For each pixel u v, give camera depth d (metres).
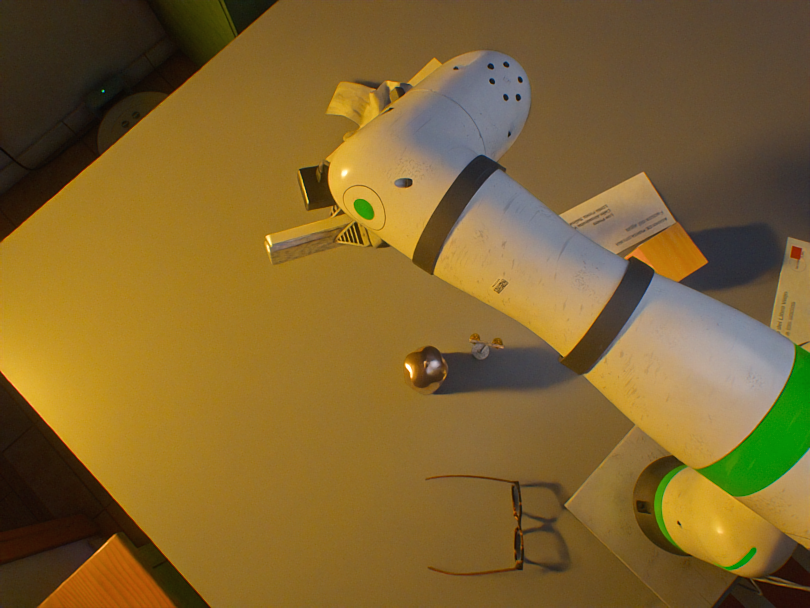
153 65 2.129
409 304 1.106
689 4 1.225
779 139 1.166
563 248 0.483
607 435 1.058
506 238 0.481
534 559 1.019
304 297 1.110
